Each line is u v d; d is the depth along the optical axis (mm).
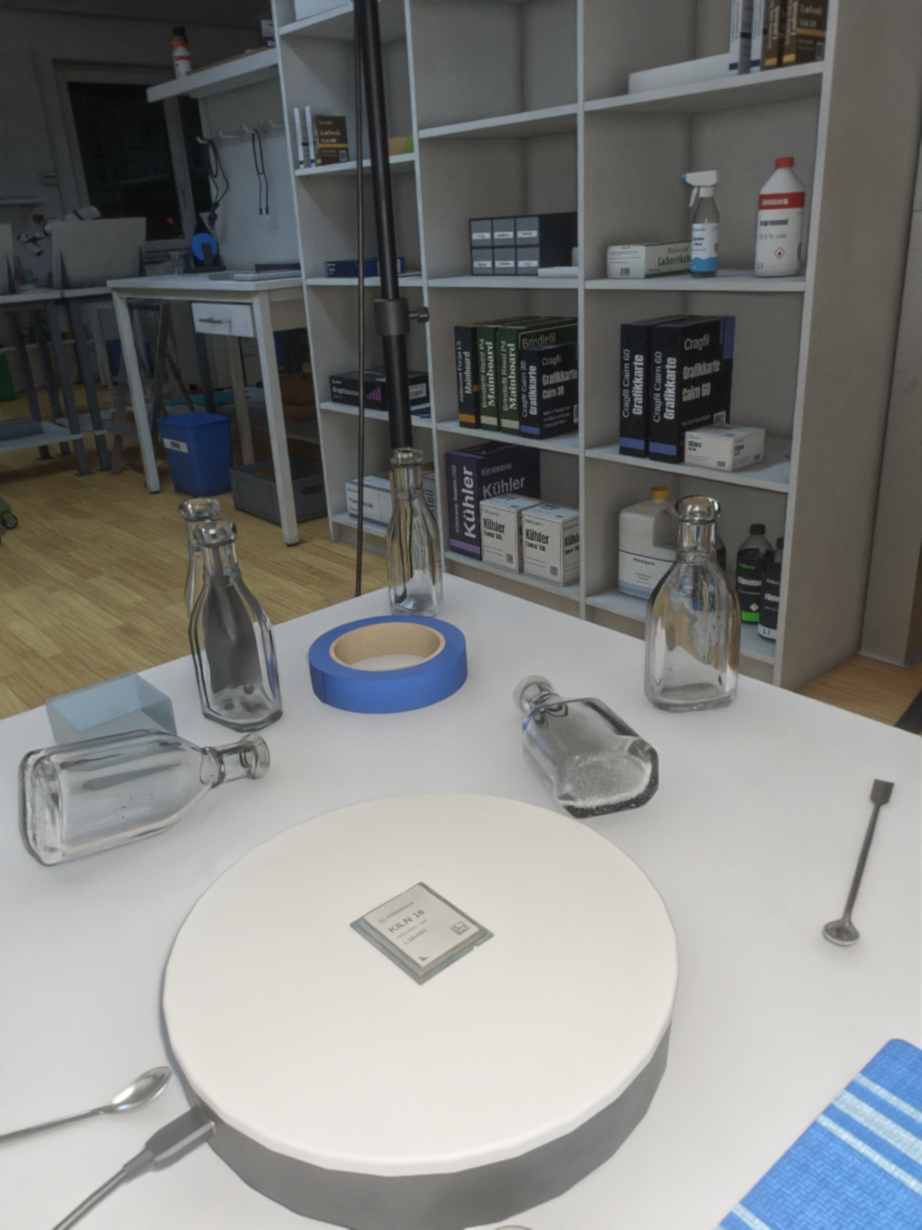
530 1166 300
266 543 3472
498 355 2567
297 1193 306
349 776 565
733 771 546
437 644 692
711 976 402
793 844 481
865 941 416
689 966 408
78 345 4492
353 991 351
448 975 356
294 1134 297
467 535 2869
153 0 6791
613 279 2213
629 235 2296
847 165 1791
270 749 599
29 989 419
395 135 3150
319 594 2958
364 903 396
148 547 3511
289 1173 304
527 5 2606
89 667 2551
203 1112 328
